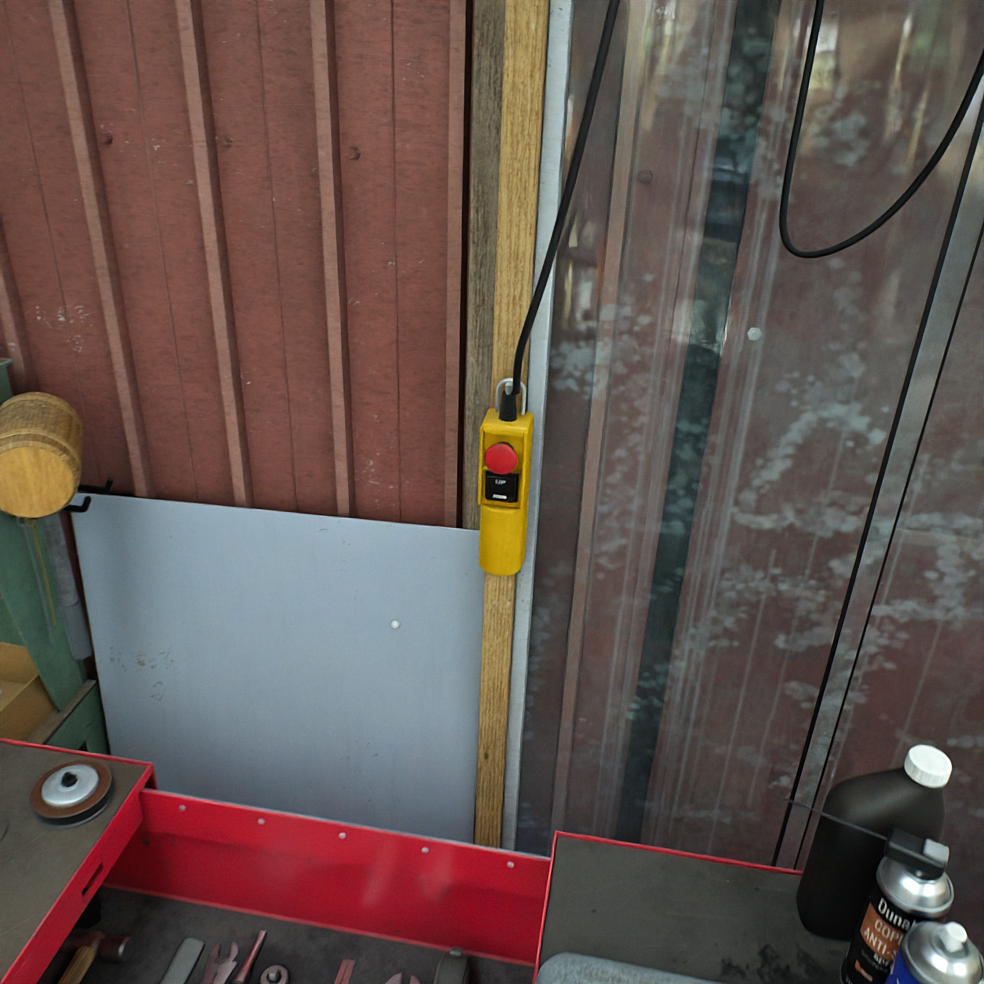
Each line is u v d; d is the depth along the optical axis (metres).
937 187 0.859
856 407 0.974
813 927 0.937
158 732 1.366
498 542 0.997
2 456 0.955
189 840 1.155
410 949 1.161
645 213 0.936
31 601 1.200
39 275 1.092
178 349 1.107
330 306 1.028
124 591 1.266
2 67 0.980
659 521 1.104
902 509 1.021
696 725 1.220
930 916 0.796
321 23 0.888
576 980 0.812
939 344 0.928
